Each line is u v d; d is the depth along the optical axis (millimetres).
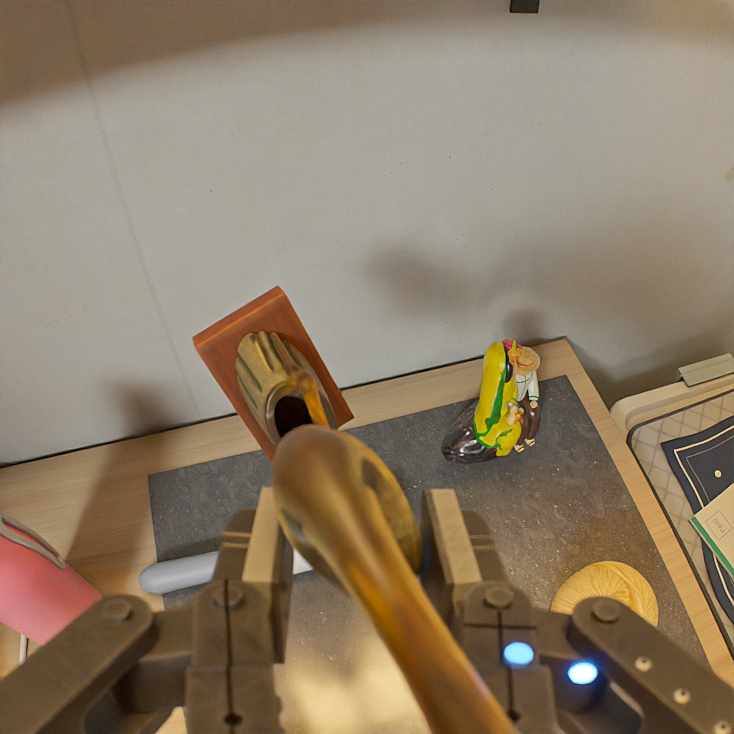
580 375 625
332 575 111
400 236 498
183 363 542
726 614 510
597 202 524
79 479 554
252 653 85
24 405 520
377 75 378
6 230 380
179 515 531
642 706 77
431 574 122
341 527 86
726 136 492
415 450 572
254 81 358
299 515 92
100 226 406
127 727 88
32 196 368
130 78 329
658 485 607
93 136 351
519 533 517
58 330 467
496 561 118
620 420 668
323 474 91
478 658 85
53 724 67
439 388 617
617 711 93
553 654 92
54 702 70
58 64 304
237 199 427
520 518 525
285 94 372
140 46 315
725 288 699
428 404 605
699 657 431
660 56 408
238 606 95
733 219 593
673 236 590
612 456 563
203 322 511
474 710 56
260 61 348
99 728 86
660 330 729
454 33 364
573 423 586
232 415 621
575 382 619
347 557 84
